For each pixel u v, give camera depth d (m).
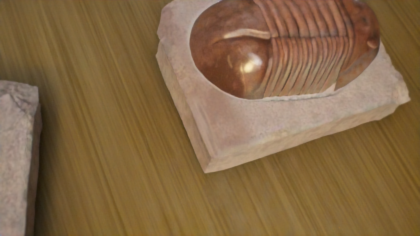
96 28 0.191
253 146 0.158
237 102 0.163
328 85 0.171
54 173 0.160
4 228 0.130
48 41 0.184
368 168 0.186
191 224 0.161
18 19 0.185
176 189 0.166
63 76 0.178
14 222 0.131
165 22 0.175
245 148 0.157
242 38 0.160
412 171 0.189
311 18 0.167
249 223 0.166
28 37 0.183
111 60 0.185
